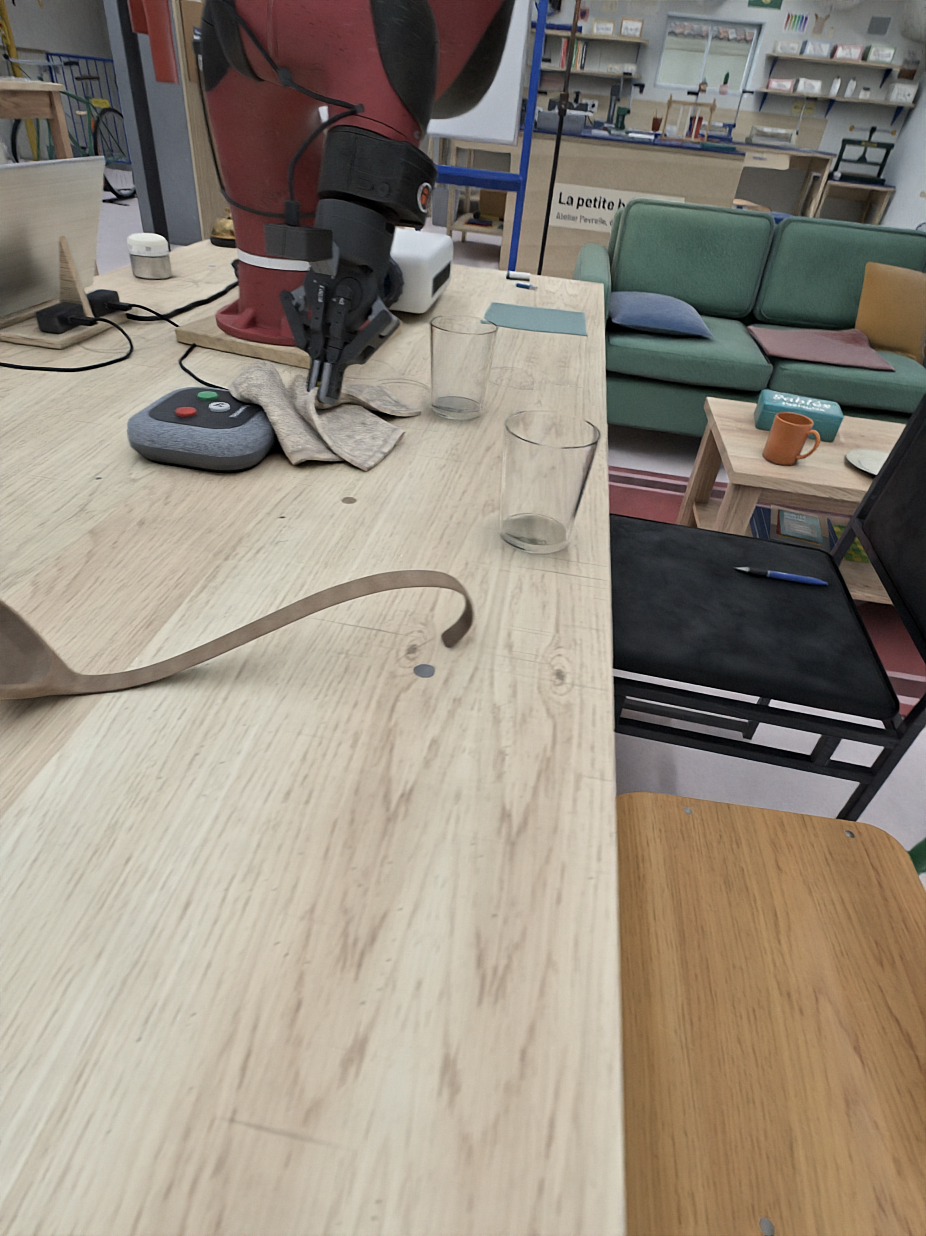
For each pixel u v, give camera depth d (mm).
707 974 588
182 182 4678
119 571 488
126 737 369
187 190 4703
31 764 350
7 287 828
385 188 602
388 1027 266
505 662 445
